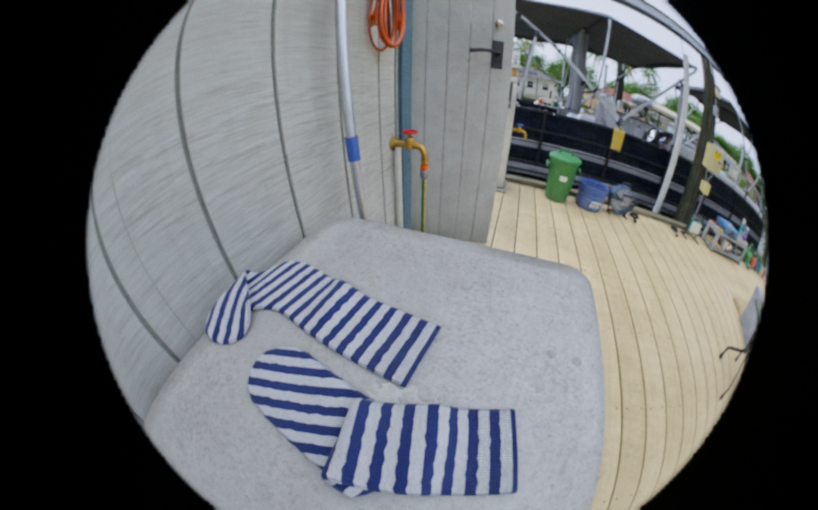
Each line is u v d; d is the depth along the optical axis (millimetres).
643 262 1317
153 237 218
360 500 138
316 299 325
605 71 3576
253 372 226
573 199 2033
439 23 801
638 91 41835
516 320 316
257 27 261
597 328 304
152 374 193
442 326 309
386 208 972
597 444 171
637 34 1493
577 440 178
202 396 184
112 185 122
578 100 2411
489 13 744
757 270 1043
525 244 1450
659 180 2181
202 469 103
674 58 1437
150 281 216
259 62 307
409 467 154
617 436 534
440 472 159
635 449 461
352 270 388
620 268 1272
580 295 351
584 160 2491
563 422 198
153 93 144
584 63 2128
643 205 2567
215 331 256
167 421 128
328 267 391
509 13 728
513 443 183
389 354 266
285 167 472
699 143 1393
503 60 864
